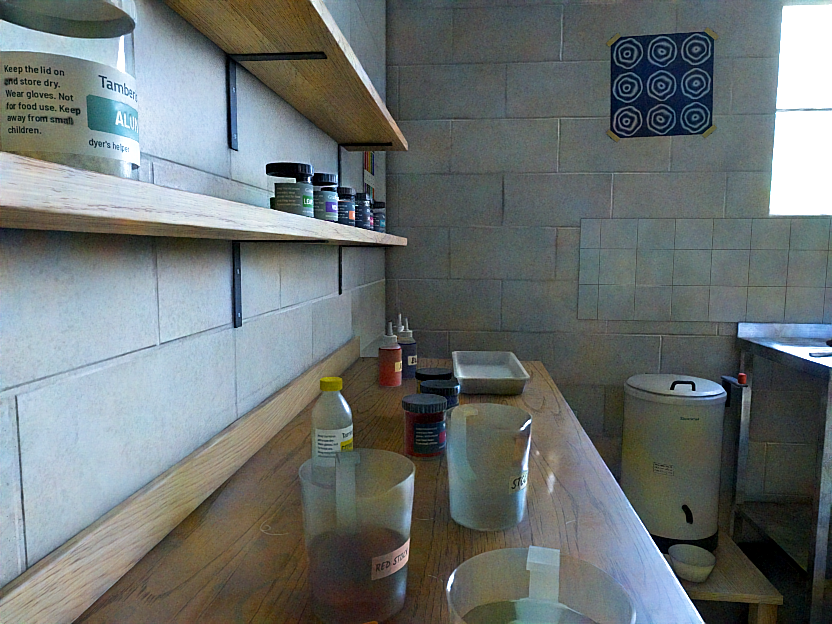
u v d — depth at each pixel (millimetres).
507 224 2458
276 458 958
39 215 292
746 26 2289
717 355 2425
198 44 791
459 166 2454
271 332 1099
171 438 737
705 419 2011
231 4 700
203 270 817
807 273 2351
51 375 524
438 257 2501
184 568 625
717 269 2385
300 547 671
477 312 2508
